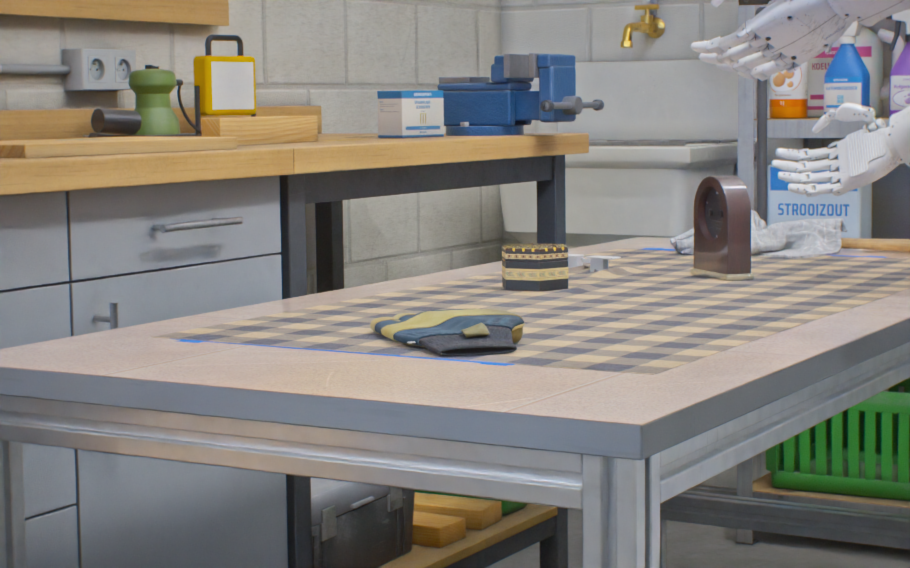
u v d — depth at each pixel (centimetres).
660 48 424.5
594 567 143.6
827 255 285.5
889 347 197.9
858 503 362.0
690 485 151.0
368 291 239.9
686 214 385.7
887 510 359.0
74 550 224.5
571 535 384.7
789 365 169.0
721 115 416.7
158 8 323.4
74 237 222.4
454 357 176.2
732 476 424.9
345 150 268.2
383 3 397.5
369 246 396.1
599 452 141.4
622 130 430.1
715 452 157.4
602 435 141.1
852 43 361.3
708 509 321.9
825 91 363.6
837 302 219.5
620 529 142.1
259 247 256.6
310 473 157.6
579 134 338.6
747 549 370.9
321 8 376.1
